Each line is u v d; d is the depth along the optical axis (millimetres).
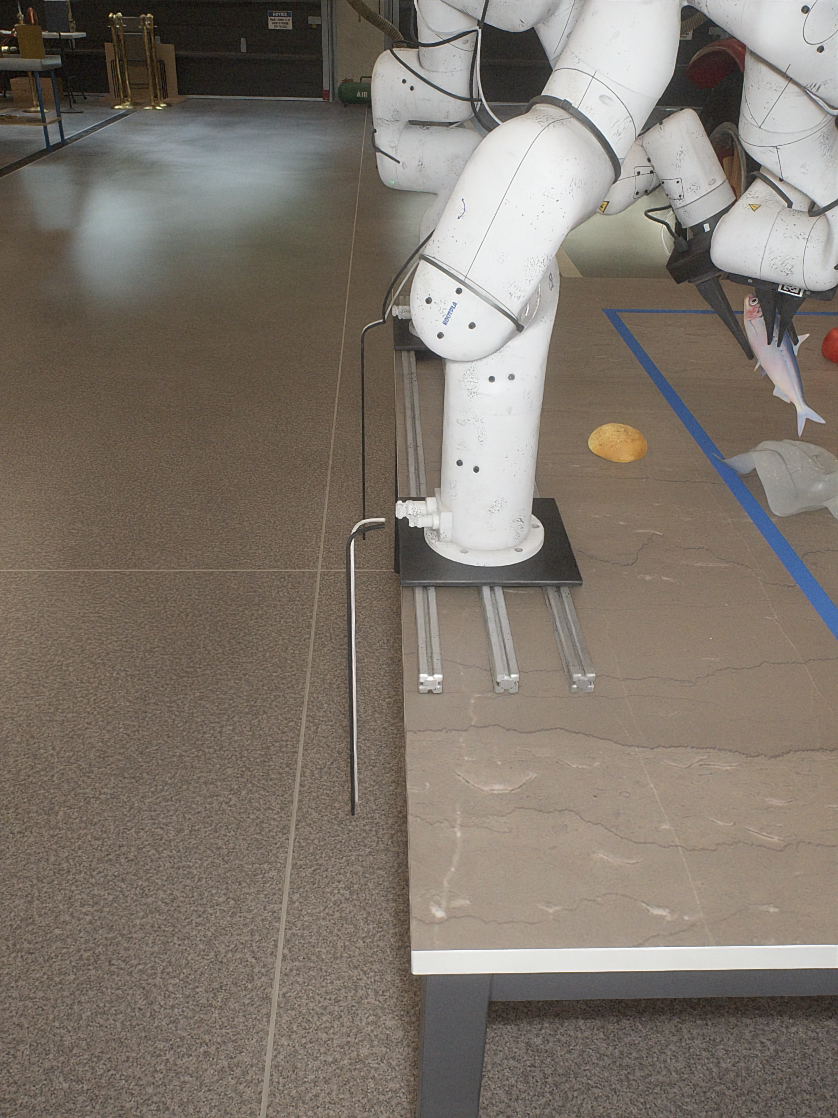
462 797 702
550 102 699
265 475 2798
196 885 1513
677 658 857
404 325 1613
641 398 1417
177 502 2638
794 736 770
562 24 1185
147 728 1830
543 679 826
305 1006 1337
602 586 960
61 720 1844
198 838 1596
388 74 1359
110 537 2461
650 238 5727
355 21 11996
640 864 652
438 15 1281
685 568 994
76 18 11806
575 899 625
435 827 676
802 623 911
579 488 1151
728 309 1319
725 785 720
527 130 682
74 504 2613
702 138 1198
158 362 3620
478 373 862
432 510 970
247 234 5555
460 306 752
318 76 12247
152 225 5703
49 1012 1320
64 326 3974
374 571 2348
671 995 638
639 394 1431
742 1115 1220
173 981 1365
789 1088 1252
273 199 6507
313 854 1573
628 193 1236
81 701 1895
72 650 2039
